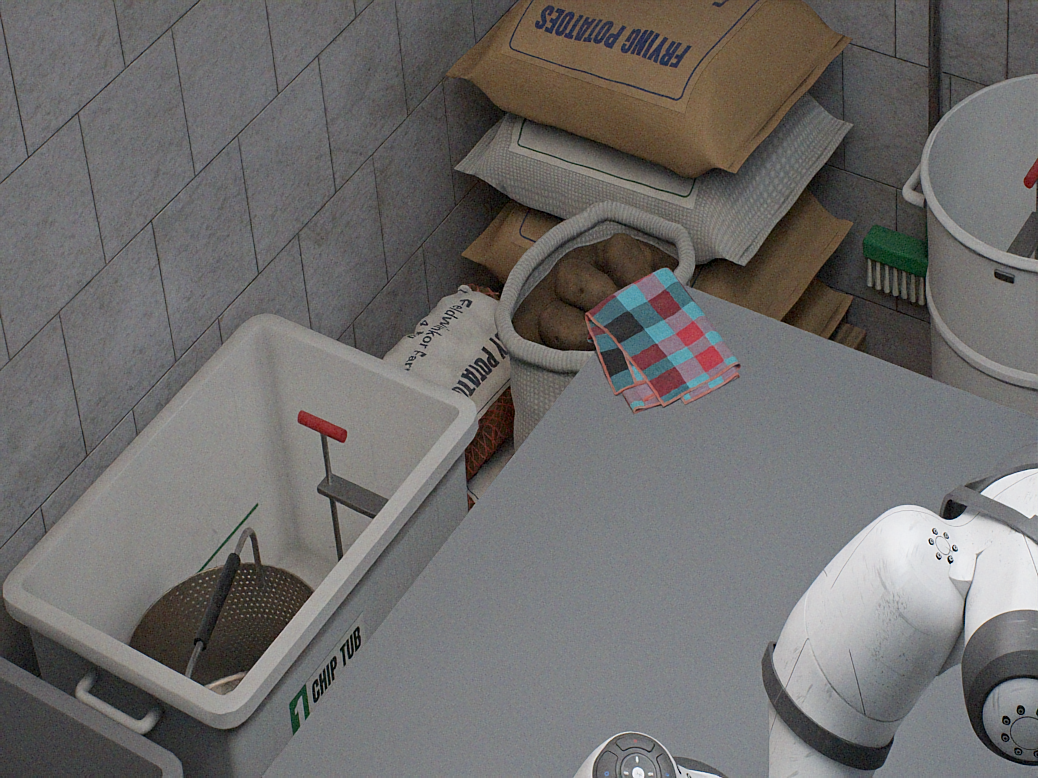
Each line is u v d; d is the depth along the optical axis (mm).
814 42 3970
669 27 3880
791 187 3961
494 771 2599
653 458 2917
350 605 3389
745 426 2939
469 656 2721
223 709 3173
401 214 4153
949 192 3781
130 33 3472
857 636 1863
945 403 2930
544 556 2820
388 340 4199
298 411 3763
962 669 1816
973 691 1791
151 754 3131
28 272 3395
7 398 3412
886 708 1886
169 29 3543
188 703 3196
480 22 4238
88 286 3508
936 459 2863
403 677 2709
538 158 4024
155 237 3613
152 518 3599
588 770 2025
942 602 1841
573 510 2868
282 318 3731
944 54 4017
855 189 4250
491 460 3988
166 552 3641
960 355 3629
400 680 2707
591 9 3959
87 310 3517
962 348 3622
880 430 2909
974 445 2873
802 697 1908
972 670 1792
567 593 2774
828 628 1882
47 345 3460
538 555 2822
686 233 3790
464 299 4061
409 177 4151
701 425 2949
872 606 1852
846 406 2945
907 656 1855
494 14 4271
